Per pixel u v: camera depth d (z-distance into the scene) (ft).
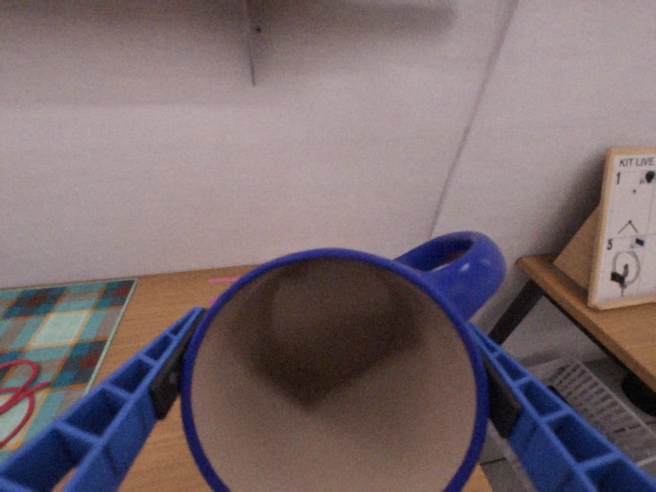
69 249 1.562
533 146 1.695
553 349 3.914
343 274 0.532
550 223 2.180
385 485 0.280
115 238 1.571
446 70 1.330
